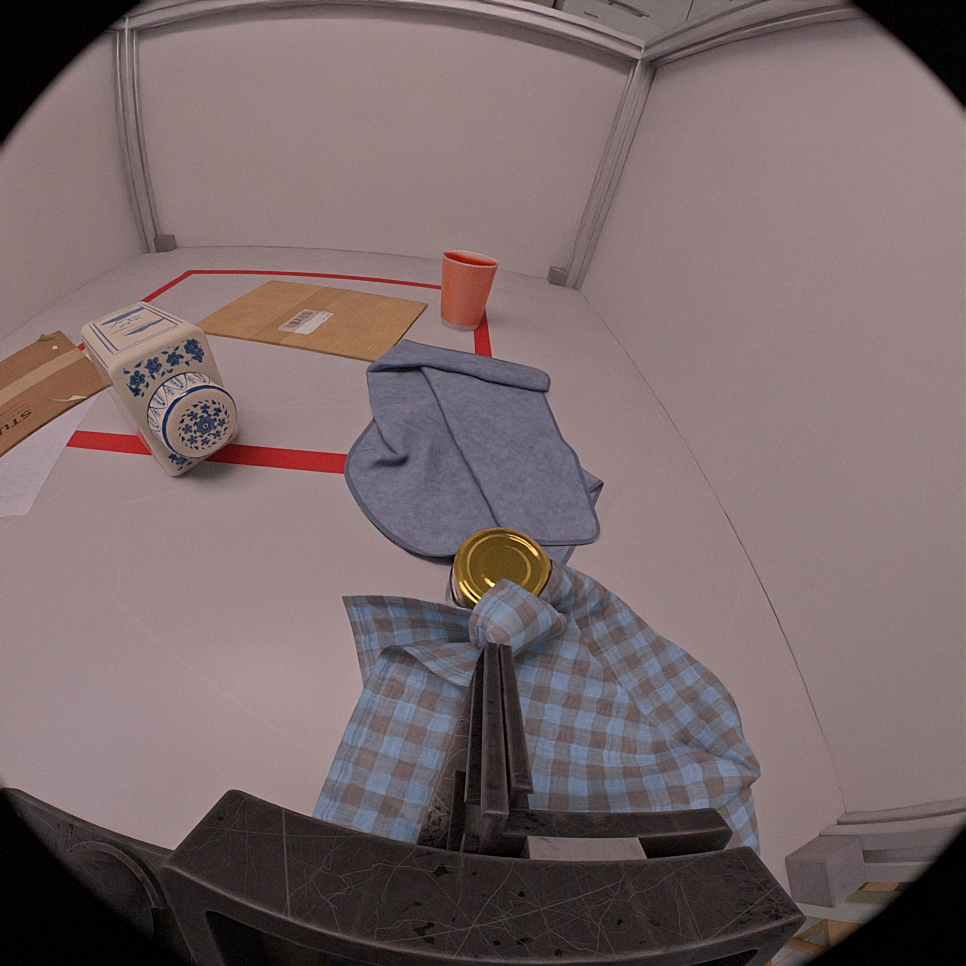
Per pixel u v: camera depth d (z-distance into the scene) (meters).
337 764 0.146
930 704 0.121
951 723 0.104
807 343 0.253
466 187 0.638
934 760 0.103
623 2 0.618
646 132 0.490
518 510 0.280
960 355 0.130
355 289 0.552
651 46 0.384
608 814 0.054
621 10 0.587
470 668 0.148
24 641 0.121
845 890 0.084
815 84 0.180
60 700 0.112
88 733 0.109
